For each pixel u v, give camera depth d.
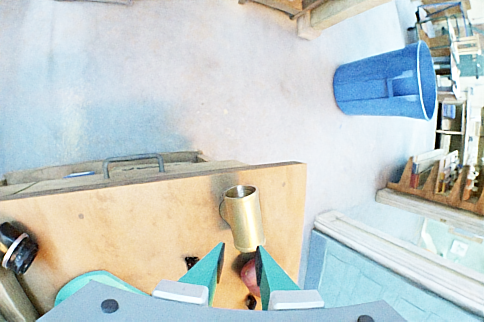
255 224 0.249
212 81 1.082
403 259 0.969
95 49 0.737
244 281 0.293
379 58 1.129
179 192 0.260
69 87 0.717
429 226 4.436
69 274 0.195
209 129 1.134
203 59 1.028
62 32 0.617
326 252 1.569
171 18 0.884
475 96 2.863
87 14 0.656
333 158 1.706
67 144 0.769
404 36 2.242
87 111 0.793
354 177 1.940
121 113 0.885
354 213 2.089
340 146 1.728
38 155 0.691
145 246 0.248
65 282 0.192
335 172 1.757
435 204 1.727
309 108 1.464
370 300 1.133
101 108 0.828
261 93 1.247
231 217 0.248
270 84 1.265
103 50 0.760
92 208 0.206
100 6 0.677
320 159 1.622
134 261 0.243
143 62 0.880
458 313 0.550
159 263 0.262
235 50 1.104
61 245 0.188
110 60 0.793
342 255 1.400
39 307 0.167
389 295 0.992
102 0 0.657
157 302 0.053
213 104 1.115
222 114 1.153
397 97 1.010
